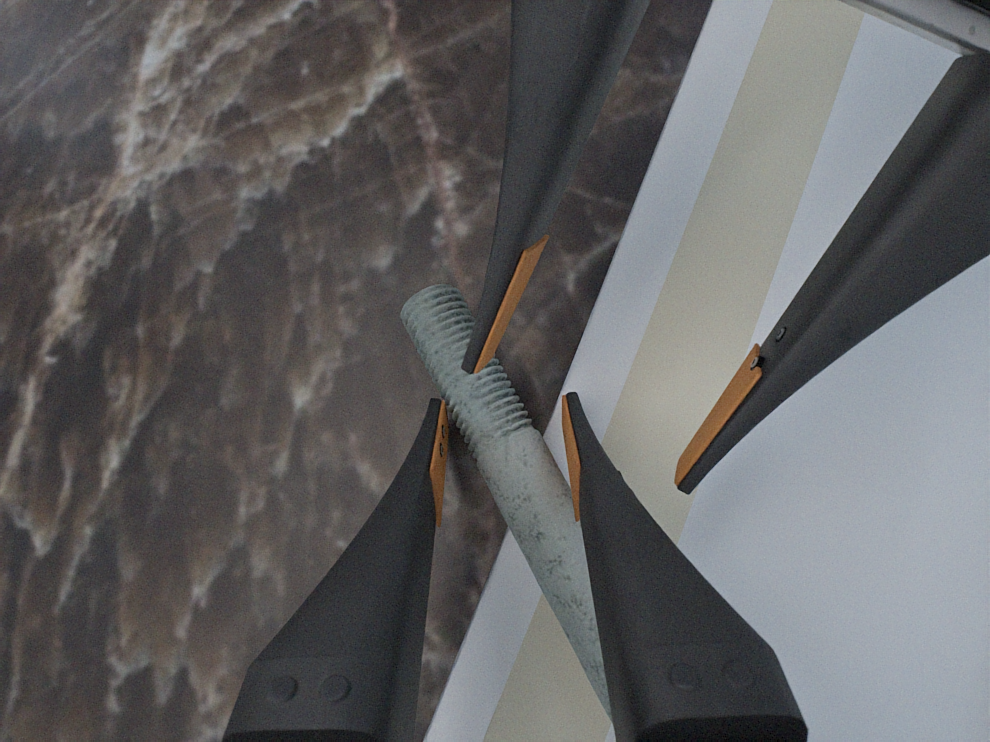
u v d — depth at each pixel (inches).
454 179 8.46
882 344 7.38
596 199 8.16
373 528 5.12
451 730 6.94
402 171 8.57
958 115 3.99
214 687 7.28
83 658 7.53
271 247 8.53
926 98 8.03
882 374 7.30
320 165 8.74
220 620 7.45
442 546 7.36
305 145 8.85
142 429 8.13
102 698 7.39
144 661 7.44
